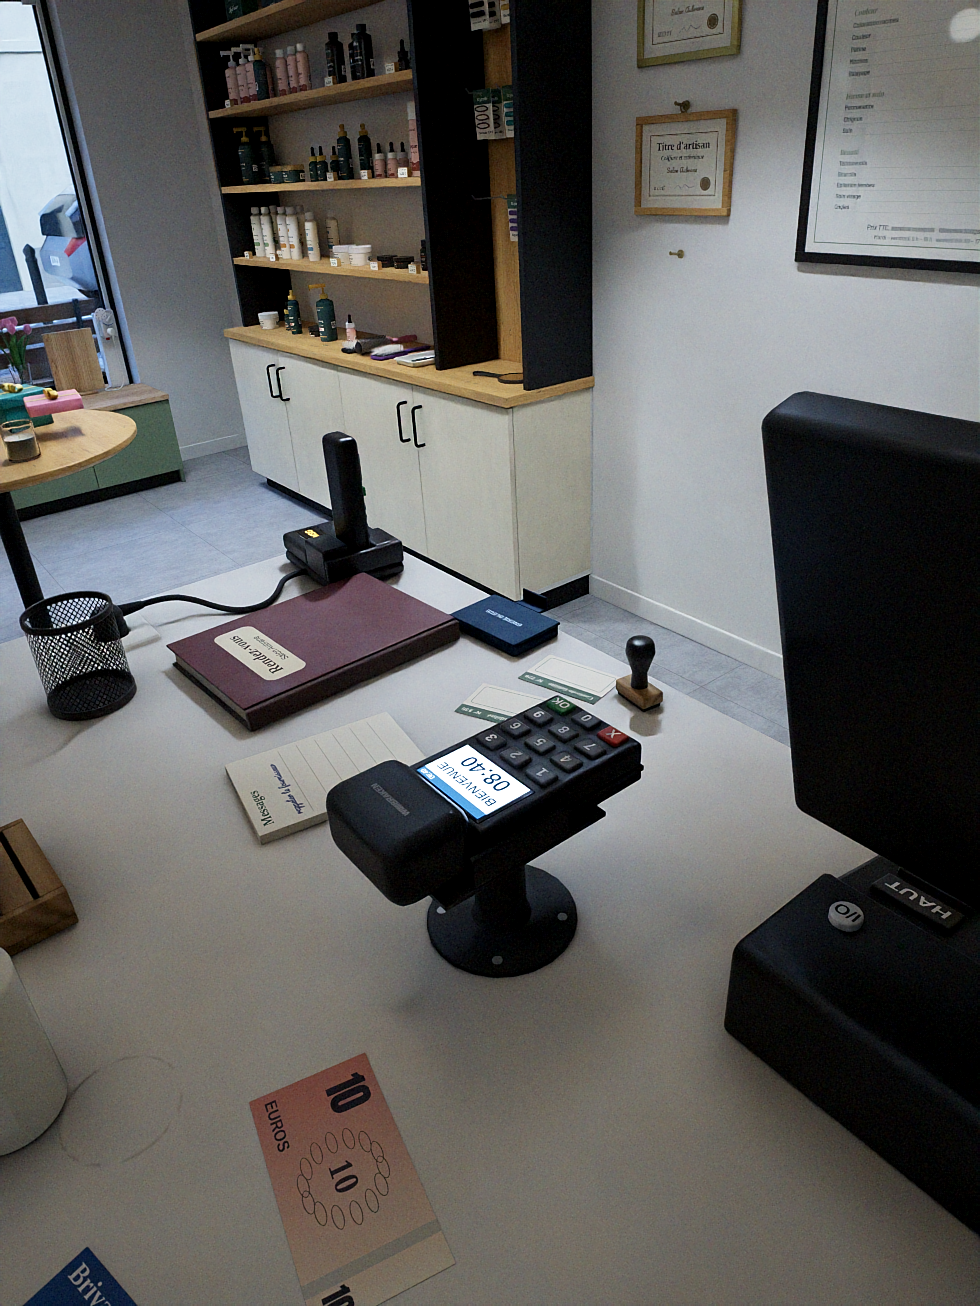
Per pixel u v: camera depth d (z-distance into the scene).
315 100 3.048
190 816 0.697
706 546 2.579
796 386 2.166
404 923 0.587
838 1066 0.433
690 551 2.636
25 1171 0.448
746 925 0.569
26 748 0.793
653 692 0.790
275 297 3.998
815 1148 0.439
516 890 0.558
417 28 2.434
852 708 0.389
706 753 0.733
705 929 0.568
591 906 0.591
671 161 2.214
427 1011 0.525
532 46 2.184
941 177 1.731
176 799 0.716
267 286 3.957
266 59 3.551
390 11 2.861
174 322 4.498
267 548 3.596
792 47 1.882
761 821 0.656
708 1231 0.407
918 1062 0.401
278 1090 0.483
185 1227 0.420
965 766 0.355
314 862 0.643
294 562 1.109
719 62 2.027
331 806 0.493
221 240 4.454
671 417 2.517
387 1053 0.501
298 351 3.430
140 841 0.673
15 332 4.082
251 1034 0.516
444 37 2.491
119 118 4.017
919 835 0.404
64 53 3.813
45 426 2.536
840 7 1.765
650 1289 0.387
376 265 2.989
